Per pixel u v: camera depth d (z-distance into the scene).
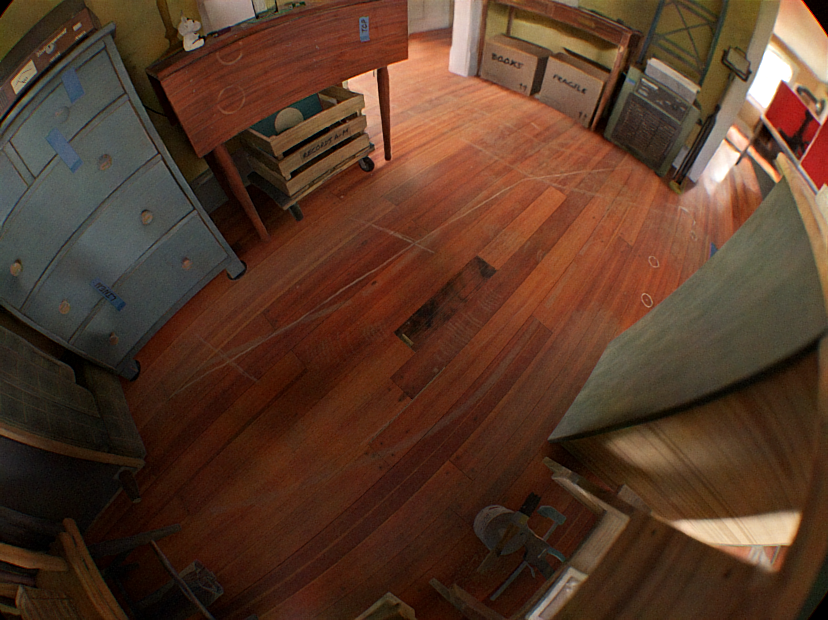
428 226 1.100
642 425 0.403
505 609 0.551
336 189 1.202
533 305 0.955
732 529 0.277
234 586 0.564
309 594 0.579
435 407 0.821
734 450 0.241
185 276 0.822
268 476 0.731
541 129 1.445
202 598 0.488
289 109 0.966
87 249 0.485
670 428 0.348
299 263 1.038
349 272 1.016
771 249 0.219
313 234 1.095
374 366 0.875
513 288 0.983
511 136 1.391
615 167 1.324
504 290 0.980
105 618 0.140
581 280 0.997
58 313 0.470
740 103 0.717
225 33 0.480
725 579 0.072
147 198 0.569
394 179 1.221
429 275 1.007
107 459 0.533
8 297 0.291
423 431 0.793
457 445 0.774
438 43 2.206
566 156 1.333
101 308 0.603
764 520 0.187
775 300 0.184
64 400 0.461
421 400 0.831
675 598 0.103
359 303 0.964
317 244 1.073
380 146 1.336
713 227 1.175
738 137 2.210
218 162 0.718
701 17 0.498
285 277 1.013
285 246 1.074
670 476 0.402
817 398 0.097
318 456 0.762
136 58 0.490
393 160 1.282
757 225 0.277
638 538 0.214
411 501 0.710
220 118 0.587
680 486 0.388
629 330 0.758
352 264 1.030
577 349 0.885
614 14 0.973
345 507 0.701
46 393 0.394
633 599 0.144
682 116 0.937
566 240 1.077
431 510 0.698
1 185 0.170
